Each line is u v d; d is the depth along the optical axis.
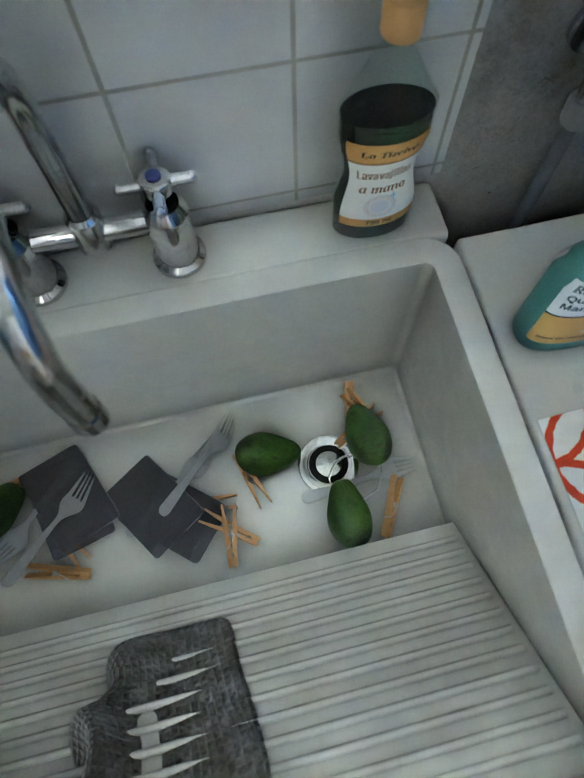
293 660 0.597
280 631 0.626
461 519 0.709
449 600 0.634
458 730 0.509
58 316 0.576
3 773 0.536
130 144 0.503
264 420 0.828
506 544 0.582
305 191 0.614
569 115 0.547
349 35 0.458
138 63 0.437
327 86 0.498
